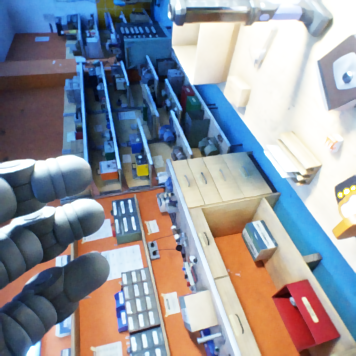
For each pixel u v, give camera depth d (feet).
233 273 7.649
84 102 11.399
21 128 11.482
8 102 12.762
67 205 0.397
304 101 2.244
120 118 12.280
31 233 0.348
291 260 6.434
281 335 6.633
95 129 11.601
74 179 0.337
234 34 3.079
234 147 9.772
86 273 0.391
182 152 9.263
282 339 6.574
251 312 6.955
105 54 16.983
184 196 6.992
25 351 0.323
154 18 18.992
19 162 0.334
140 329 6.021
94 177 9.673
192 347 6.324
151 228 8.485
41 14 18.254
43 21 18.579
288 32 2.302
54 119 12.079
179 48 4.060
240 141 9.249
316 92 2.104
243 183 7.460
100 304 6.835
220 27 2.951
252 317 6.873
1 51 15.437
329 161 2.085
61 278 0.375
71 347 5.607
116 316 6.669
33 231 0.352
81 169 0.344
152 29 14.058
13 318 0.325
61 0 17.980
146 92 11.510
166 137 9.959
